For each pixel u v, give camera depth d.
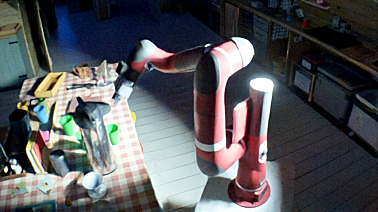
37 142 1.144
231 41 0.908
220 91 0.826
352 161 2.180
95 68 2.208
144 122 2.740
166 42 4.742
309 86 3.076
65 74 2.099
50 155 1.131
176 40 4.827
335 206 1.767
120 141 1.419
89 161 1.161
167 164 2.220
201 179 2.078
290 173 1.316
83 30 5.378
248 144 1.061
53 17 5.503
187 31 5.253
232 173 1.330
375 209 1.682
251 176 1.101
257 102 0.963
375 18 2.640
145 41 1.110
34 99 1.632
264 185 1.170
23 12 3.300
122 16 6.243
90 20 6.016
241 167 1.123
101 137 1.120
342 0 3.031
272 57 3.824
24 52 3.217
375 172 2.026
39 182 1.087
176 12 6.479
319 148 2.371
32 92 1.821
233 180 1.269
